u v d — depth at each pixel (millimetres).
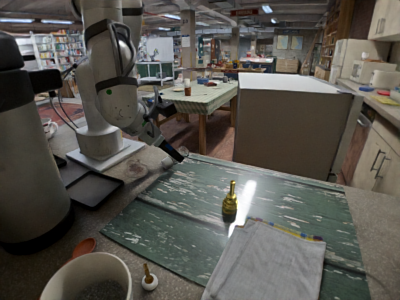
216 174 530
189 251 323
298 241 321
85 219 390
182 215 399
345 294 241
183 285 273
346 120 1087
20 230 287
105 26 327
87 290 235
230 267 286
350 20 4125
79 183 496
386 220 355
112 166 579
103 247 331
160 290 266
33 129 283
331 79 2671
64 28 9021
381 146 1160
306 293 239
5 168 249
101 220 388
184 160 600
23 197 276
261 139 1242
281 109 1135
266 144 1250
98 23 329
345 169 1807
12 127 248
